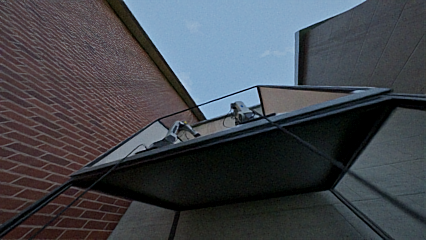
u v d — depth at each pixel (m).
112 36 2.240
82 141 1.053
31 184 0.721
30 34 1.076
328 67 1.598
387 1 0.916
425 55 0.876
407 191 0.586
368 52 1.157
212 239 0.677
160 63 3.618
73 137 1.009
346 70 1.412
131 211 1.077
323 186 0.632
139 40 3.224
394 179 0.646
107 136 1.274
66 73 1.198
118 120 1.493
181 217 0.862
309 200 0.691
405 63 0.979
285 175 0.520
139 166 0.354
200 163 0.409
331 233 0.544
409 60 0.953
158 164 0.400
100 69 1.614
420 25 0.837
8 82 0.827
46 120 0.910
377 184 0.651
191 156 0.375
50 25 1.278
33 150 0.788
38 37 1.123
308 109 0.277
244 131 0.300
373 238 0.492
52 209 0.747
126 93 1.856
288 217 0.651
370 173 0.711
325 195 0.686
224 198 0.726
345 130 0.322
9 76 0.845
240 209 0.774
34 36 1.097
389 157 0.757
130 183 0.499
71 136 1.001
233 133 0.308
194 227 0.769
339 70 1.486
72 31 1.494
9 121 0.756
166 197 0.656
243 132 0.297
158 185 0.530
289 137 0.331
